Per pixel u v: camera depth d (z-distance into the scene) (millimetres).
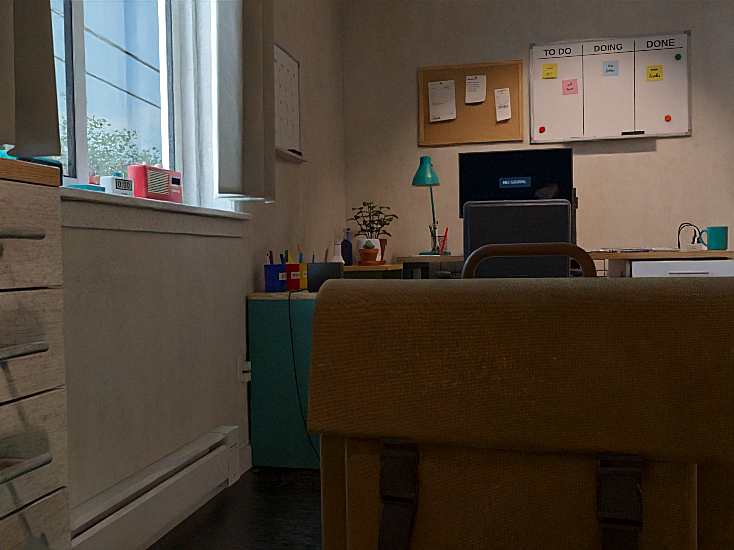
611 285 550
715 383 497
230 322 2346
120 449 1701
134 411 1764
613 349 527
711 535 529
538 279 582
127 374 1735
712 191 3464
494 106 3676
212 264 2216
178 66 2347
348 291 623
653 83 3501
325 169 3499
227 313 2323
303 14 3175
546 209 2636
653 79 3498
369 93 3836
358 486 599
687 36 3457
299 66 3061
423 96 3758
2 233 648
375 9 3814
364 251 3278
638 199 3542
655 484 512
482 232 2658
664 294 527
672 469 508
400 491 574
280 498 2151
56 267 789
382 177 3834
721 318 503
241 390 2430
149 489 1820
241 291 2440
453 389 566
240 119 2074
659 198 3520
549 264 2659
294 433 2438
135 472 1765
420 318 587
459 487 566
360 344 601
